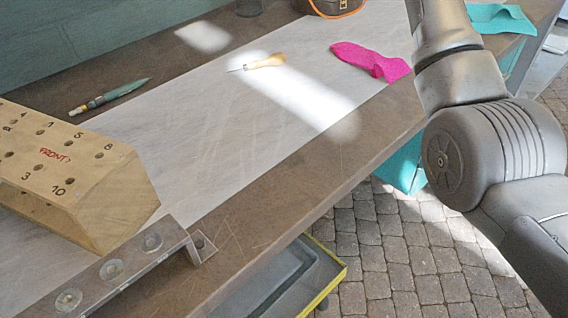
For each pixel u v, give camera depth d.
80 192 0.438
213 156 0.652
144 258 0.435
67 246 0.534
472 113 0.315
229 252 0.522
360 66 0.837
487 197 0.300
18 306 0.475
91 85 0.821
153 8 0.948
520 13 0.989
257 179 0.615
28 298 0.482
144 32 0.963
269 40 0.931
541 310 1.331
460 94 0.338
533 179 0.299
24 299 0.482
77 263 0.515
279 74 0.824
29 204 0.563
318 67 0.839
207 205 0.578
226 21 1.017
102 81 0.831
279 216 0.562
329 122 0.706
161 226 0.466
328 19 1.001
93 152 0.485
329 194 0.589
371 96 0.761
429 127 0.359
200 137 0.688
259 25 0.995
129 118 0.733
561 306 0.251
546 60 2.122
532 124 0.307
